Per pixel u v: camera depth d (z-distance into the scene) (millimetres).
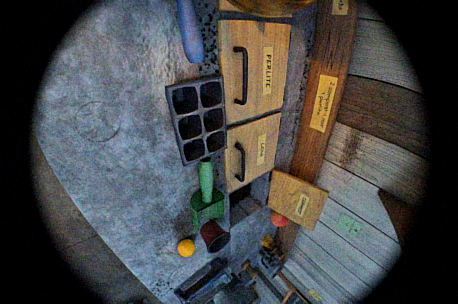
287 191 582
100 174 273
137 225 362
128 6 199
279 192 609
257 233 766
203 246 552
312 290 874
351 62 417
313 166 586
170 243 451
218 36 285
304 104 536
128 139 278
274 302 1387
